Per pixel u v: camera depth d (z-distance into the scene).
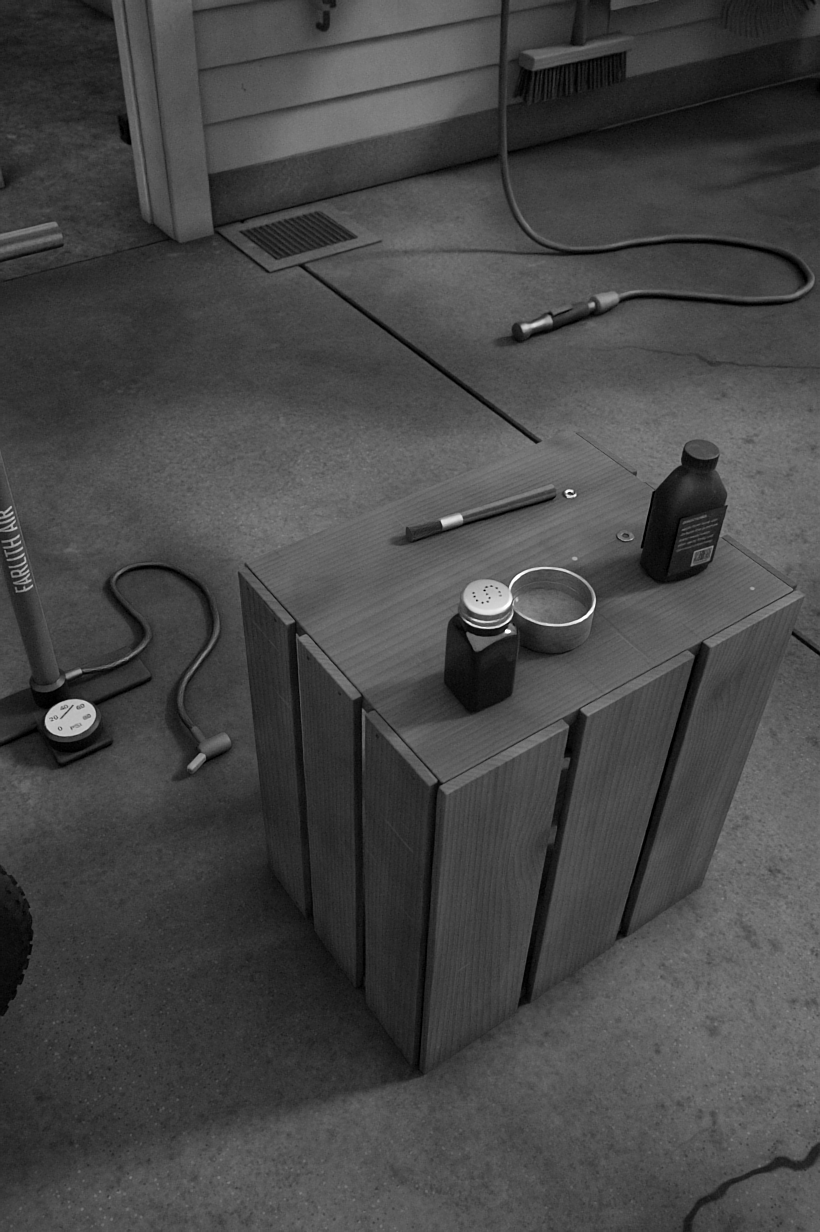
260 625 1.034
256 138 2.580
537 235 2.560
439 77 2.776
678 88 3.252
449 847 0.899
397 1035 1.167
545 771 0.921
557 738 0.900
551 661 0.951
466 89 2.838
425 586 1.018
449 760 0.869
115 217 2.669
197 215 2.562
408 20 2.629
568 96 3.032
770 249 2.602
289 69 2.531
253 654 1.084
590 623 0.960
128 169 2.881
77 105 3.210
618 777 1.014
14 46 3.585
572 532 1.080
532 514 1.099
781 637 1.047
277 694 1.069
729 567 1.047
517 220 2.553
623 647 0.965
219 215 2.628
